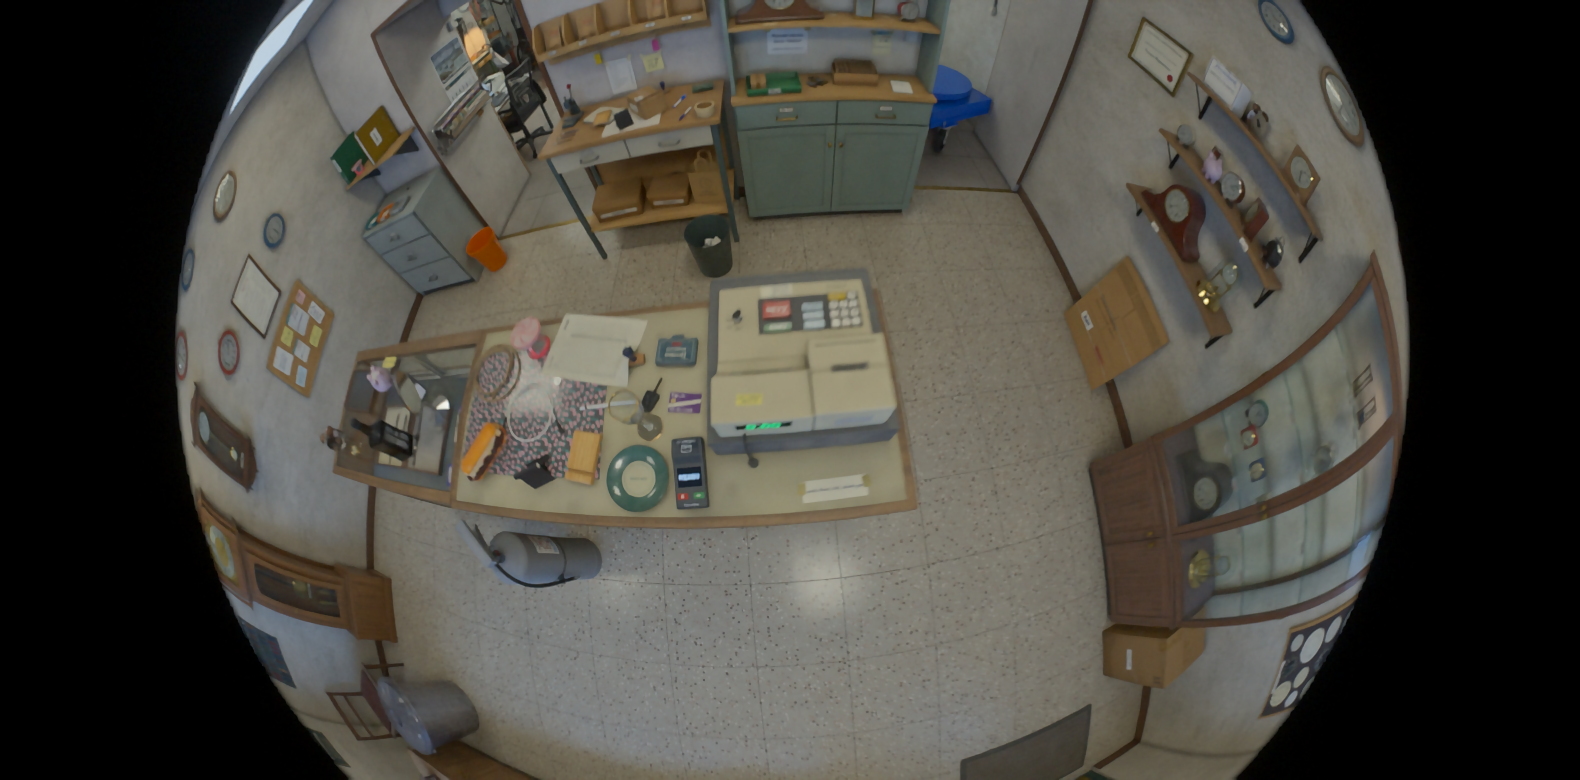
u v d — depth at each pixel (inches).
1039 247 93.47
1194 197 38.30
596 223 85.97
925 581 59.66
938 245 93.33
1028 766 36.59
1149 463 47.06
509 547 40.99
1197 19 21.18
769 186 86.42
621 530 64.81
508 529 63.56
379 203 68.52
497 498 33.15
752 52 65.85
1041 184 90.85
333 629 25.47
